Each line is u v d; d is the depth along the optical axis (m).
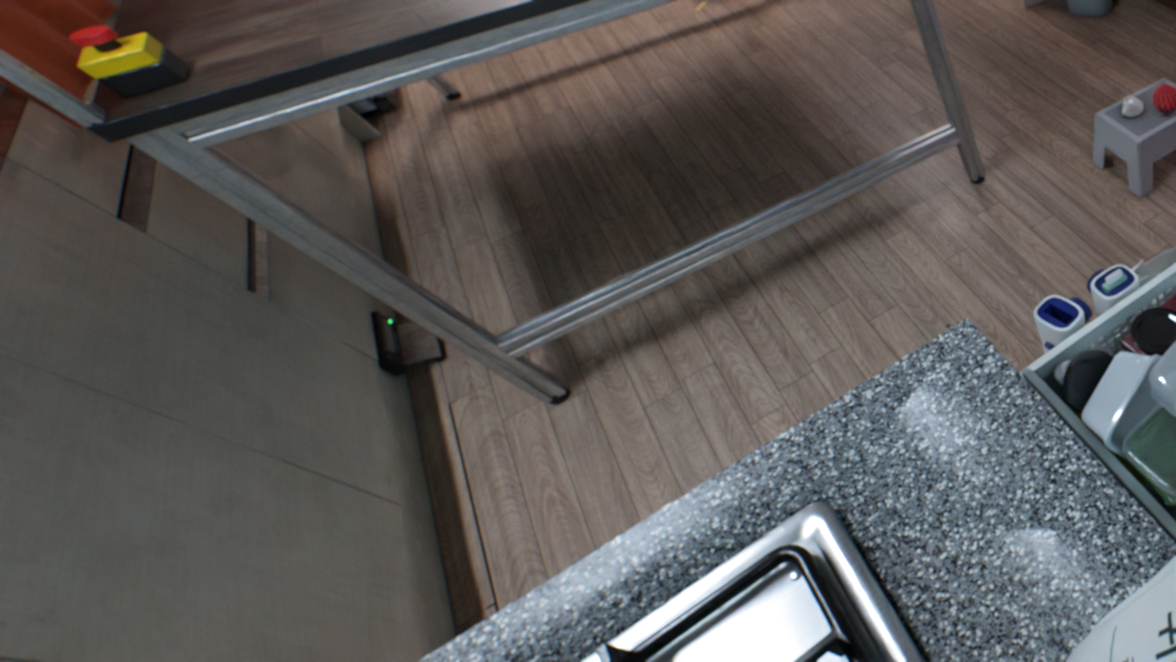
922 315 1.743
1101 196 2.040
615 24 2.781
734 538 0.520
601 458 1.487
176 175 1.296
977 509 0.533
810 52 2.615
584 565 0.508
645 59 2.596
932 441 0.573
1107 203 2.019
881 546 0.515
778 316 1.747
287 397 1.183
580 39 2.703
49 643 0.693
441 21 1.083
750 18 2.801
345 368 1.365
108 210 1.105
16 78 0.844
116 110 0.927
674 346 1.687
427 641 1.183
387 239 1.954
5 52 0.837
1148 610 0.348
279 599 0.936
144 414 0.937
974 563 0.506
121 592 0.777
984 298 1.779
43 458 0.795
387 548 1.161
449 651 0.470
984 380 0.613
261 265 1.353
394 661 1.031
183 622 0.813
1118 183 2.079
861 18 2.789
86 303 0.967
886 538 0.519
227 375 1.101
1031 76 2.484
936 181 2.096
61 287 0.950
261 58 1.014
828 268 1.857
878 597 0.480
